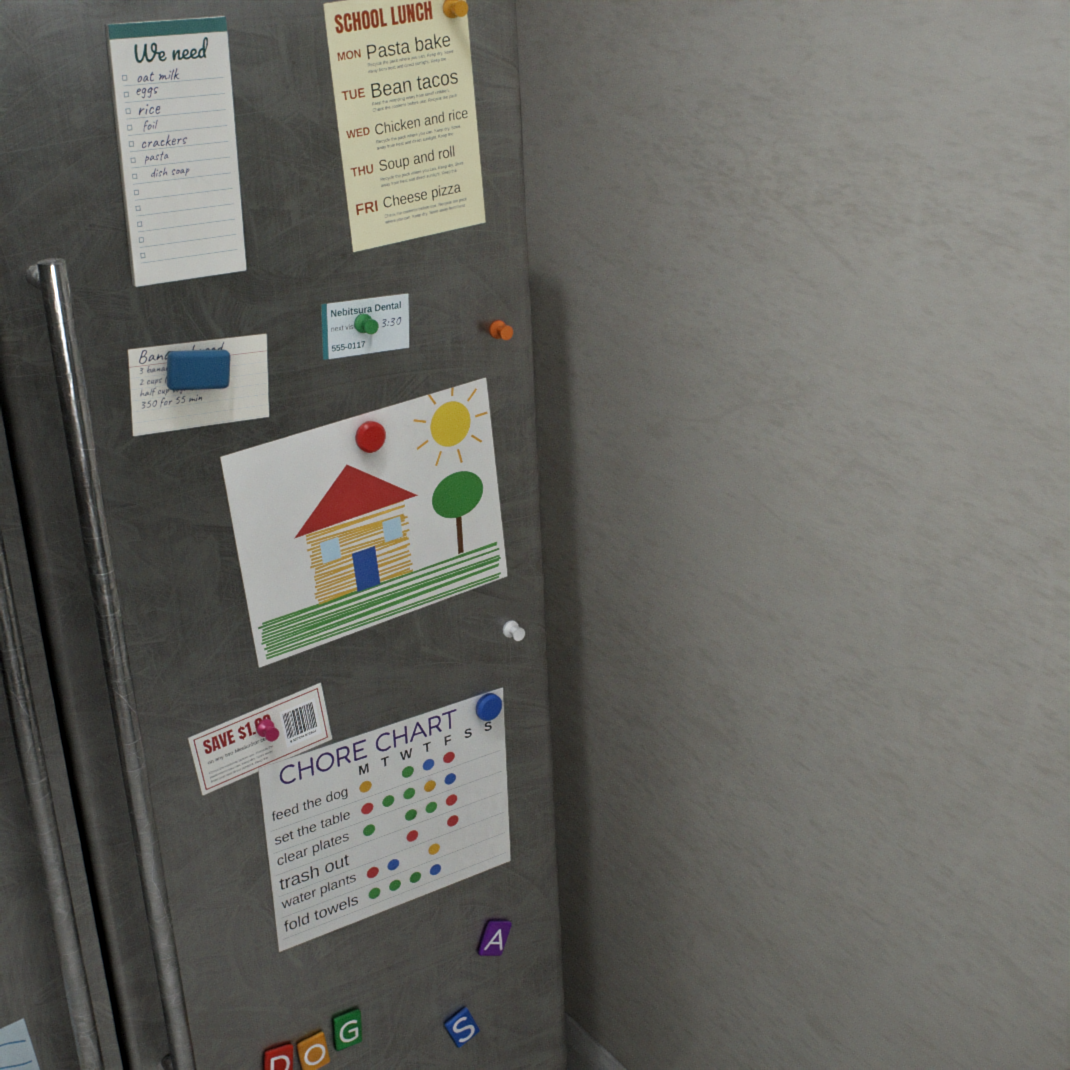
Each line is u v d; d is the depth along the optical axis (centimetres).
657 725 198.7
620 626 200.2
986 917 157.0
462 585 164.6
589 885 224.1
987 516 143.6
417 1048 180.8
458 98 147.5
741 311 165.2
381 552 157.9
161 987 152.6
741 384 168.2
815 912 180.7
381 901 171.3
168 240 135.6
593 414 193.2
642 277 178.0
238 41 134.6
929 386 145.6
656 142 169.9
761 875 187.9
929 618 153.2
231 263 139.3
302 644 156.1
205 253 137.7
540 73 184.5
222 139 135.5
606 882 219.7
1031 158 129.6
